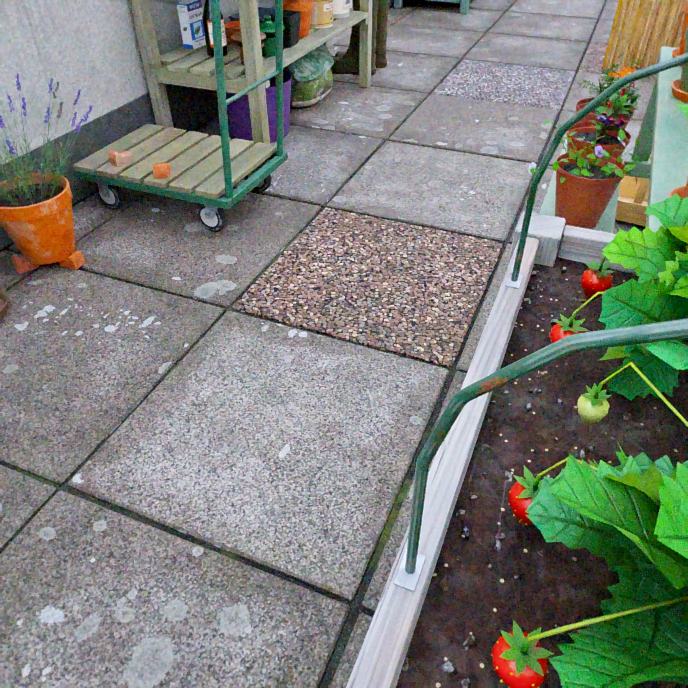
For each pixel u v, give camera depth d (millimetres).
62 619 946
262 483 1143
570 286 586
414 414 1276
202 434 1237
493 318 499
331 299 1591
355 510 1096
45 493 1129
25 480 1152
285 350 1436
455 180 2132
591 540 297
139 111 2176
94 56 1932
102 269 1707
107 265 1723
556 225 608
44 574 1004
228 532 1063
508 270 554
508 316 501
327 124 2544
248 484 1141
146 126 2117
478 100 2759
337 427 1249
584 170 1127
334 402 1304
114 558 1026
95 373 1378
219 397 1318
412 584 322
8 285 1651
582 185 1166
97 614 952
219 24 1433
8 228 1584
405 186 2098
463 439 400
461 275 1675
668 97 1161
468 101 2749
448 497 365
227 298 1599
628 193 1975
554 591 351
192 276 1679
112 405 1300
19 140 1595
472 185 2102
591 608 344
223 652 907
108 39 1968
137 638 924
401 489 1143
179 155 1950
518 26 3799
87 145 1991
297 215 1942
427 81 2974
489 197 2032
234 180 1792
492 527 384
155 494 1125
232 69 2040
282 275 1679
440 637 332
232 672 886
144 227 1888
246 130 2338
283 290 1624
